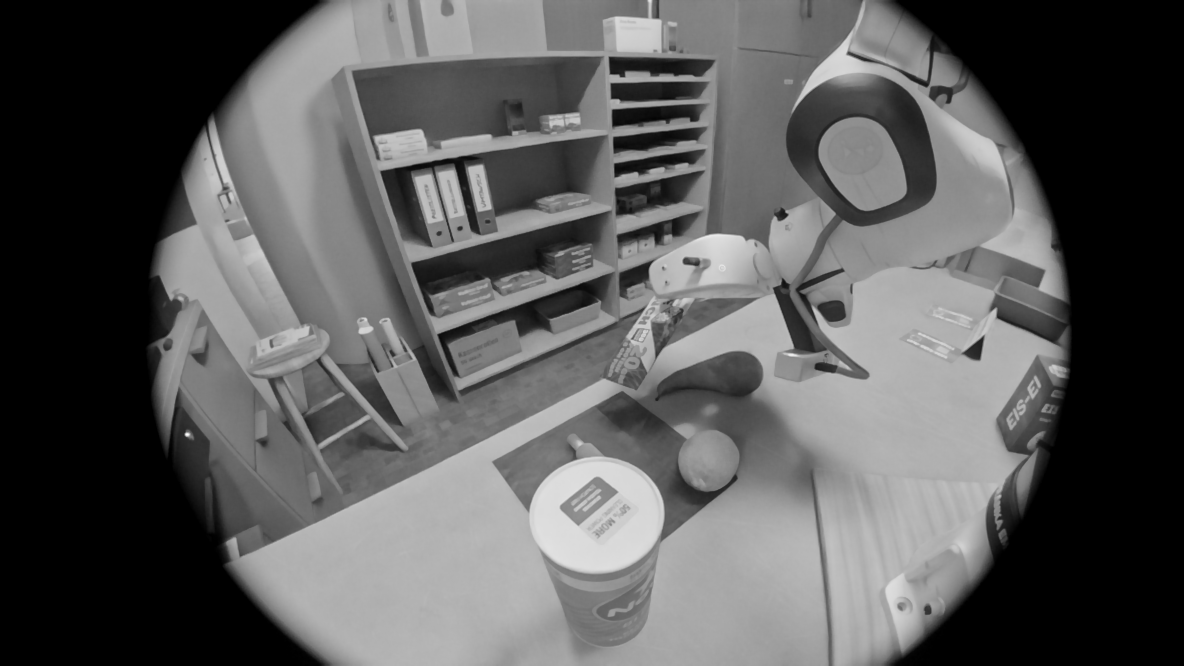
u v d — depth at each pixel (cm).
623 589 18.9
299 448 121.9
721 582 31.1
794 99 235.4
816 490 37.0
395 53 116.9
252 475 78.0
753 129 224.7
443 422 177.0
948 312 64.8
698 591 30.6
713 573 31.8
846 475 38.0
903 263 28.8
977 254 71.5
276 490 86.3
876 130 22.0
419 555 34.0
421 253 147.4
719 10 184.0
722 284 33.4
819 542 33.2
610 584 17.9
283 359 120.3
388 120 147.3
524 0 172.4
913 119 21.2
